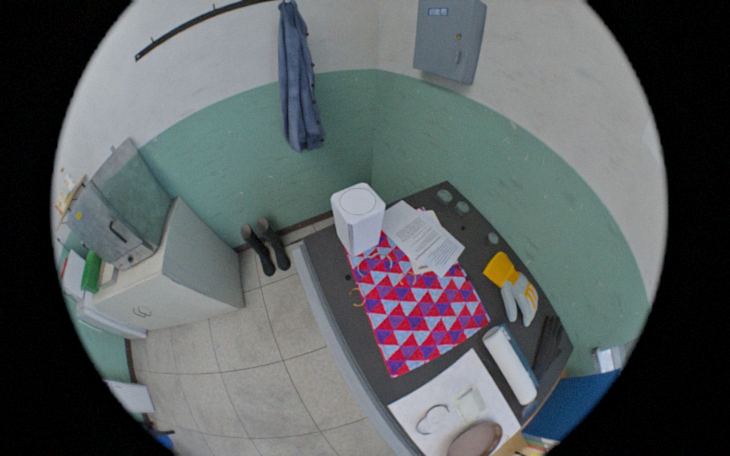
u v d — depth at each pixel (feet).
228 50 1.367
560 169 0.869
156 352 1.725
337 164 3.981
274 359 2.731
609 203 0.429
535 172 1.135
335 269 1.523
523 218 1.400
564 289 0.923
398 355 1.031
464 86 1.465
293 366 2.683
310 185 4.055
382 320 1.222
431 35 1.223
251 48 1.531
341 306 1.310
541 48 0.498
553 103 0.697
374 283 1.427
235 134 2.380
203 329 2.824
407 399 0.782
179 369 1.762
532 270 1.361
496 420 0.430
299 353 2.900
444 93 1.760
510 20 0.546
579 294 0.719
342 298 1.354
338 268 1.529
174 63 0.970
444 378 0.863
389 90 2.668
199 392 1.552
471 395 0.702
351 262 1.555
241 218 3.682
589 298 0.580
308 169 3.702
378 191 4.778
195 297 2.111
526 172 1.231
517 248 1.545
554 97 0.661
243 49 1.480
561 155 0.819
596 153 0.474
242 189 3.195
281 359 2.756
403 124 2.768
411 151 2.881
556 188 0.957
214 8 0.678
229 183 2.935
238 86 1.861
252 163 2.936
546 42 0.416
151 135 1.387
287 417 1.790
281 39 1.435
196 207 2.801
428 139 2.397
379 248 1.646
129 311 1.184
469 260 1.538
